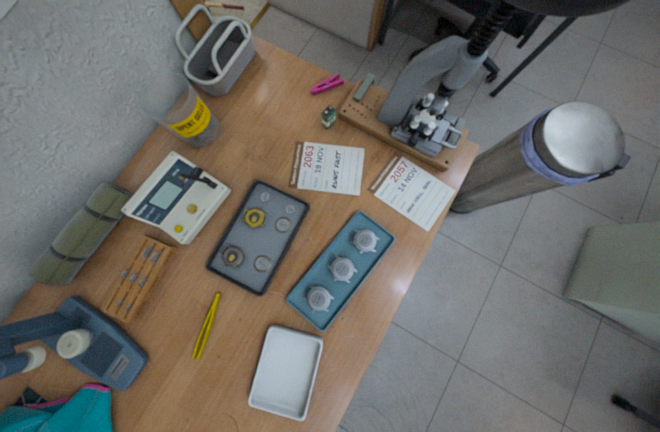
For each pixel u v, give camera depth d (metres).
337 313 0.387
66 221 0.418
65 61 0.314
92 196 0.392
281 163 0.450
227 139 0.460
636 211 1.297
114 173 0.450
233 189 0.441
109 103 0.383
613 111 1.411
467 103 1.432
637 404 1.124
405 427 1.118
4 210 0.337
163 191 0.385
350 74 1.479
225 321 0.398
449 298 1.223
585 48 1.494
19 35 0.270
